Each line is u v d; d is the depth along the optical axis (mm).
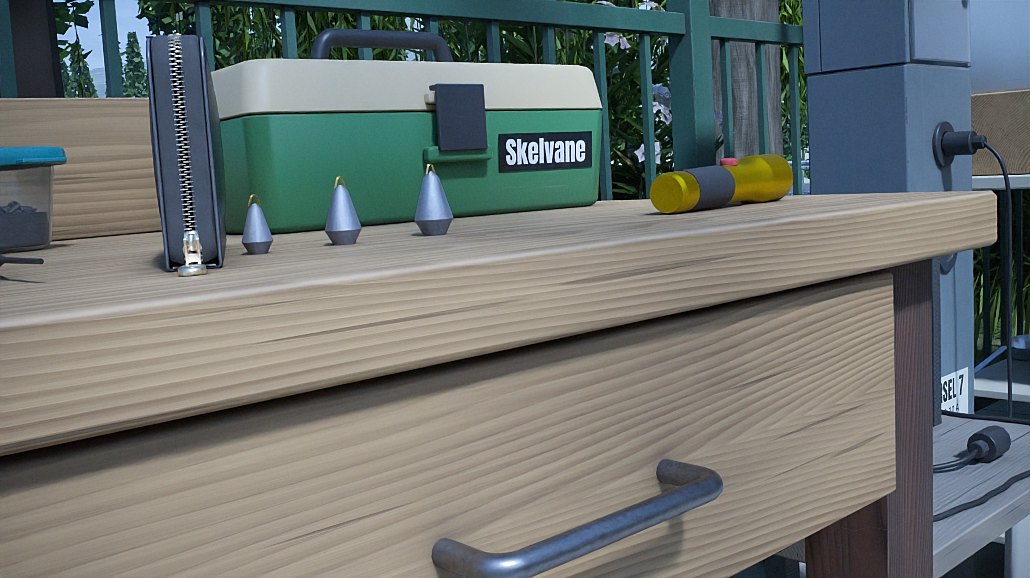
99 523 316
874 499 649
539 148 826
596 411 468
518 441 436
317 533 370
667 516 442
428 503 404
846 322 615
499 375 427
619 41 2551
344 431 376
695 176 644
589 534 411
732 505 543
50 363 290
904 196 704
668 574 509
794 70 2116
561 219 662
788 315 571
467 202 790
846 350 616
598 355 467
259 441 353
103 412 301
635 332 484
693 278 488
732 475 542
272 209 691
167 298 316
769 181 719
